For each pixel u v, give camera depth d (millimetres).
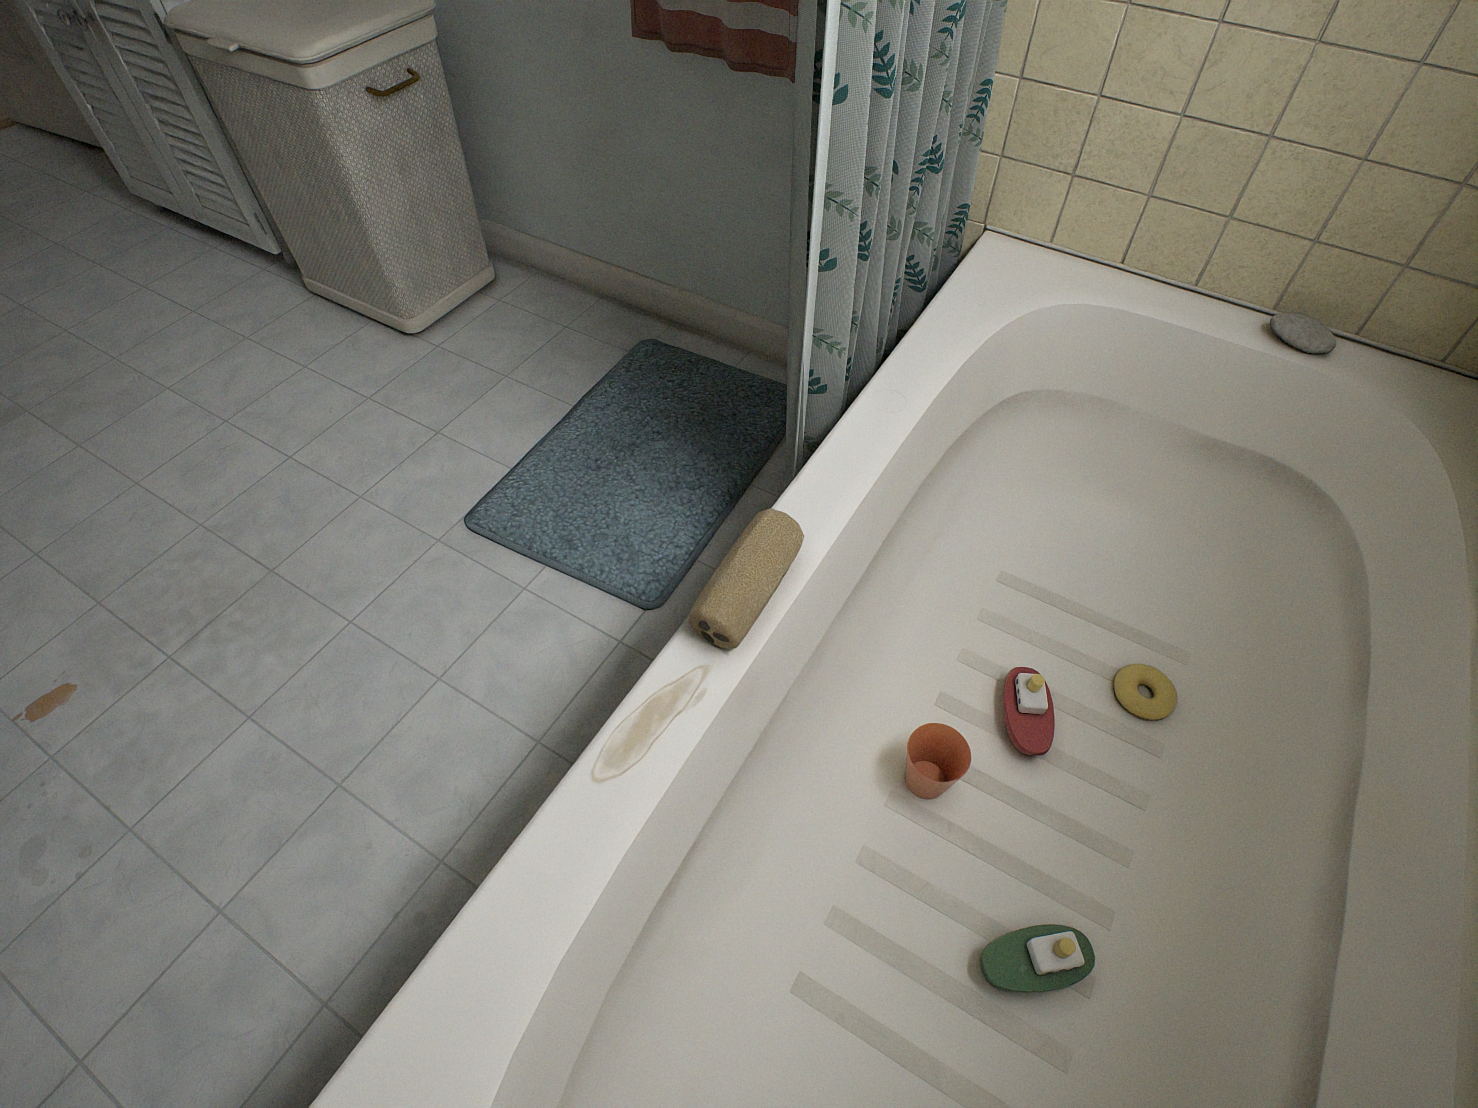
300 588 1331
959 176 1183
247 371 1690
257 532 1408
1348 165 955
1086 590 1238
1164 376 1162
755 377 1656
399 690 1210
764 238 1519
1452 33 826
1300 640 1099
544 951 604
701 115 1405
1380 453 1026
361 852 1057
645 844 687
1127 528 1298
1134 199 1115
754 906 939
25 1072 893
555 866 643
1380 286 1025
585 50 1437
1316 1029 710
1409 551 949
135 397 1639
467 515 1422
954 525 1285
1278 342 1076
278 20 1336
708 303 1709
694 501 1430
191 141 1714
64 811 1089
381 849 1060
